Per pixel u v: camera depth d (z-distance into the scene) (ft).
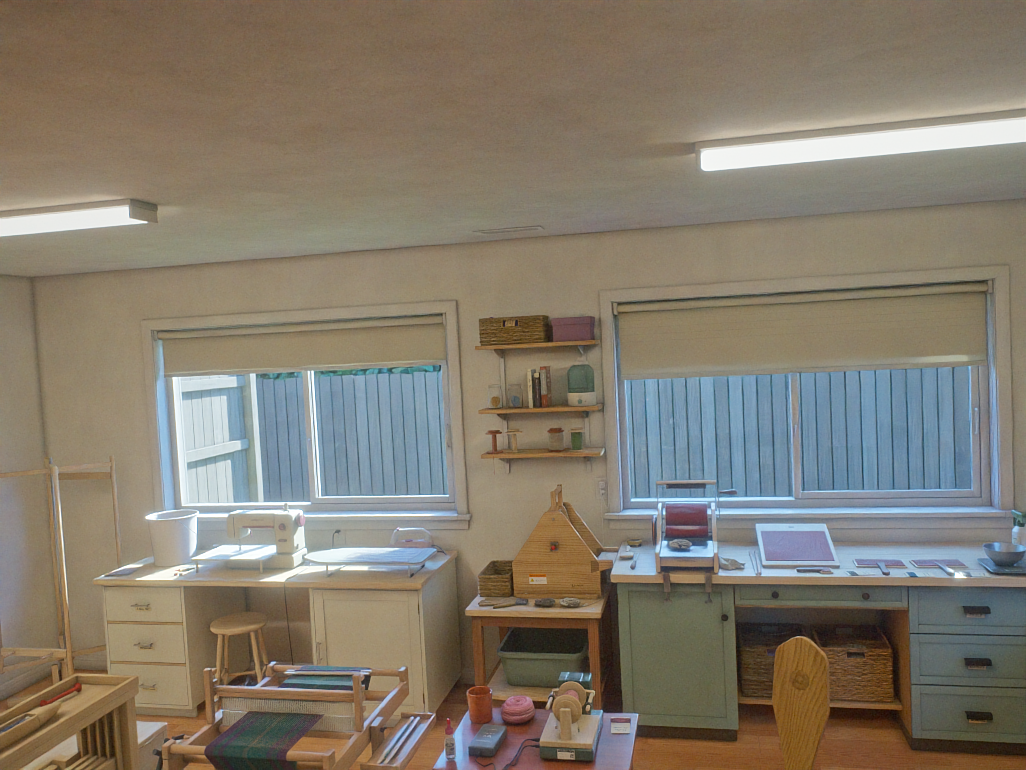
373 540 15.401
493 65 5.542
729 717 12.307
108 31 4.661
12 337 16.088
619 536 14.425
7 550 15.781
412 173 8.761
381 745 8.262
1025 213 12.784
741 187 10.574
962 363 13.222
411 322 15.024
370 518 15.228
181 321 15.905
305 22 4.674
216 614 14.986
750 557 12.807
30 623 16.250
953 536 13.286
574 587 13.254
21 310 16.328
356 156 7.886
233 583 13.710
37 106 5.917
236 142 7.163
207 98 5.930
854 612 13.678
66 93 5.670
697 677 12.391
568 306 14.365
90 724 6.542
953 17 5.097
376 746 8.248
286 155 7.710
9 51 4.878
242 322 15.652
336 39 4.948
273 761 7.545
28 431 16.383
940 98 6.900
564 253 14.323
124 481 16.445
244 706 8.439
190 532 15.090
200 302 15.850
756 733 12.715
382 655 13.392
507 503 14.814
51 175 8.030
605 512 14.451
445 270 14.790
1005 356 12.921
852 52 5.646
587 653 13.361
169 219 10.793
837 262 13.400
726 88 6.320
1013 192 12.108
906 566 11.905
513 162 8.482
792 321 13.761
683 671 12.429
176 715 14.400
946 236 13.038
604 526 14.470
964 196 12.251
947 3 4.871
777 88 6.387
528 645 14.389
